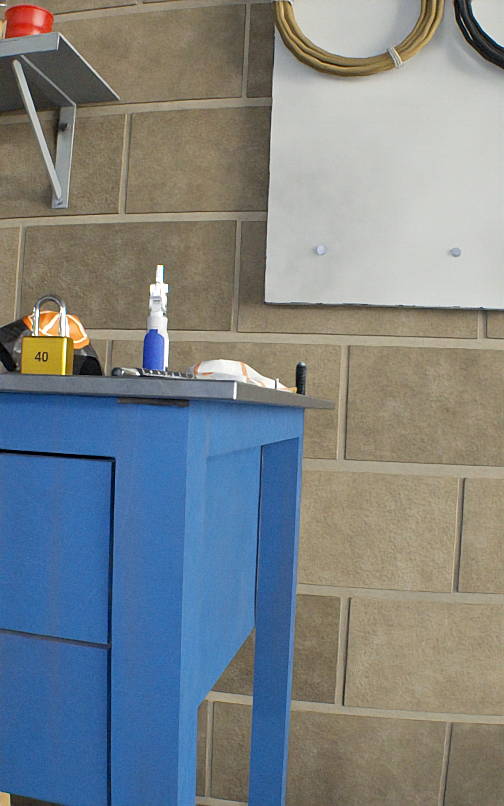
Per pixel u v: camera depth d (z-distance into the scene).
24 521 0.519
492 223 1.122
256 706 1.056
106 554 0.507
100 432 0.505
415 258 1.144
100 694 0.506
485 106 1.126
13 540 0.520
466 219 1.130
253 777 1.054
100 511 0.508
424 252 1.142
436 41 1.143
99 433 0.505
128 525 0.500
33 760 0.514
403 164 1.150
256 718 1.055
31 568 0.517
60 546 0.513
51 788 0.511
